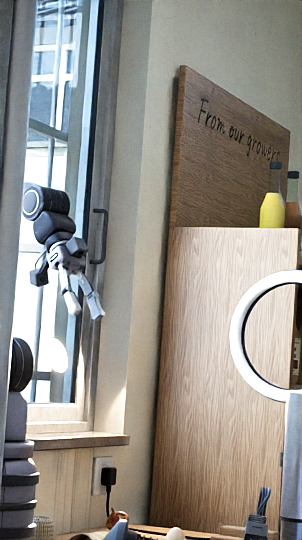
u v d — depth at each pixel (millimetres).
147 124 2922
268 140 3579
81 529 2681
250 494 2857
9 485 1934
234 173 3343
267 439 2853
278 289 2877
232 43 3397
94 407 2882
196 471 2917
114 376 2874
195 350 2948
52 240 1908
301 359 3284
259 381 2582
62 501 2600
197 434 2925
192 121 3075
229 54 3380
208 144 3173
